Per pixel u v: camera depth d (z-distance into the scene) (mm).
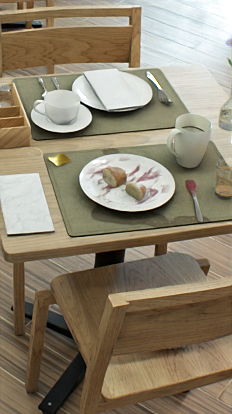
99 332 1437
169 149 1800
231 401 2145
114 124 1990
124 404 1636
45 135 1935
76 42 2434
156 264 1978
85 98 2061
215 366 1689
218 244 2745
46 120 1965
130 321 1426
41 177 1793
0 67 2383
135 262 1983
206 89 2168
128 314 1415
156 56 3951
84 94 2085
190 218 1680
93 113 2031
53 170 1812
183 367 1686
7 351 2290
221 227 1670
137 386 1637
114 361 1698
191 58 3950
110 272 1948
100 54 2465
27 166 1828
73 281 1916
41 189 1743
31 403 2126
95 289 1894
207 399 2152
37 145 1903
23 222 1643
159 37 4137
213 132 1982
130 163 1822
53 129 1926
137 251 2702
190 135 1781
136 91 2119
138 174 1800
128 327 1434
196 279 1934
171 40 4114
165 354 1719
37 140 1920
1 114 1960
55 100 1999
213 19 4365
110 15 2420
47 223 1644
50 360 2267
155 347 1479
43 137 1927
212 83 2199
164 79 2199
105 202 1689
